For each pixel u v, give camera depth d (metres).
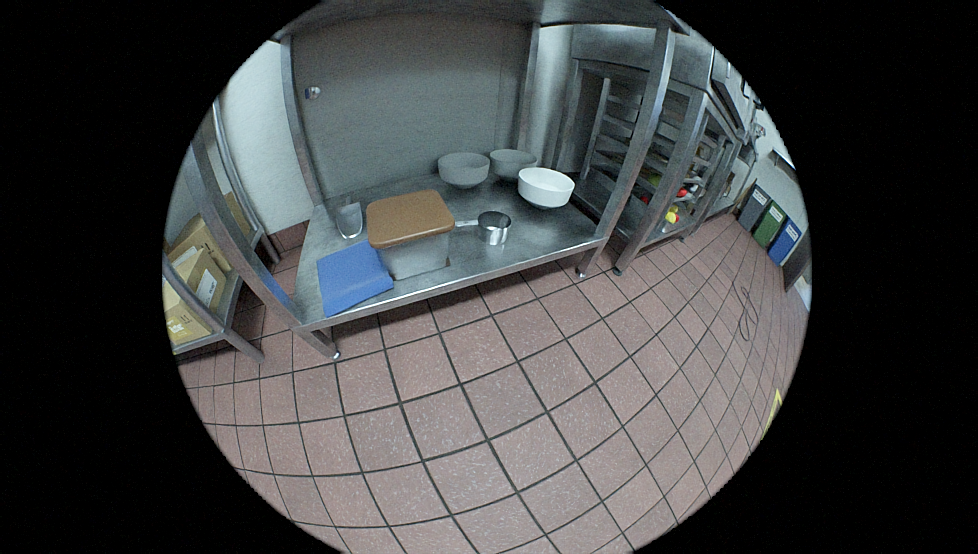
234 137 0.332
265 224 0.639
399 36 0.404
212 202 0.132
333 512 0.210
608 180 0.926
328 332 0.560
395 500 0.285
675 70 0.269
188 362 0.281
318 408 0.405
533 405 0.482
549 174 0.703
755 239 1.411
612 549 0.154
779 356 0.447
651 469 0.321
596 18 0.276
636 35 0.282
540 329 0.631
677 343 0.593
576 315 0.668
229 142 0.328
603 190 0.943
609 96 0.673
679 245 1.002
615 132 1.055
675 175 0.456
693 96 0.282
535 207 0.689
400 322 0.614
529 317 0.657
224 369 0.364
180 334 0.187
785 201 0.910
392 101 0.589
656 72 0.253
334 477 0.287
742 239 1.304
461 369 0.538
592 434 0.422
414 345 0.572
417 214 0.422
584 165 0.967
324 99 0.463
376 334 0.580
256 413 0.324
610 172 1.091
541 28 0.501
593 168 0.966
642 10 0.137
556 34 0.532
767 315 0.661
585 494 0.308
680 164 0.427
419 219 0.411
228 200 0.412
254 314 0.543
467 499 0.311
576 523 0.249
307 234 0.556
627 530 0.194
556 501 0.304
